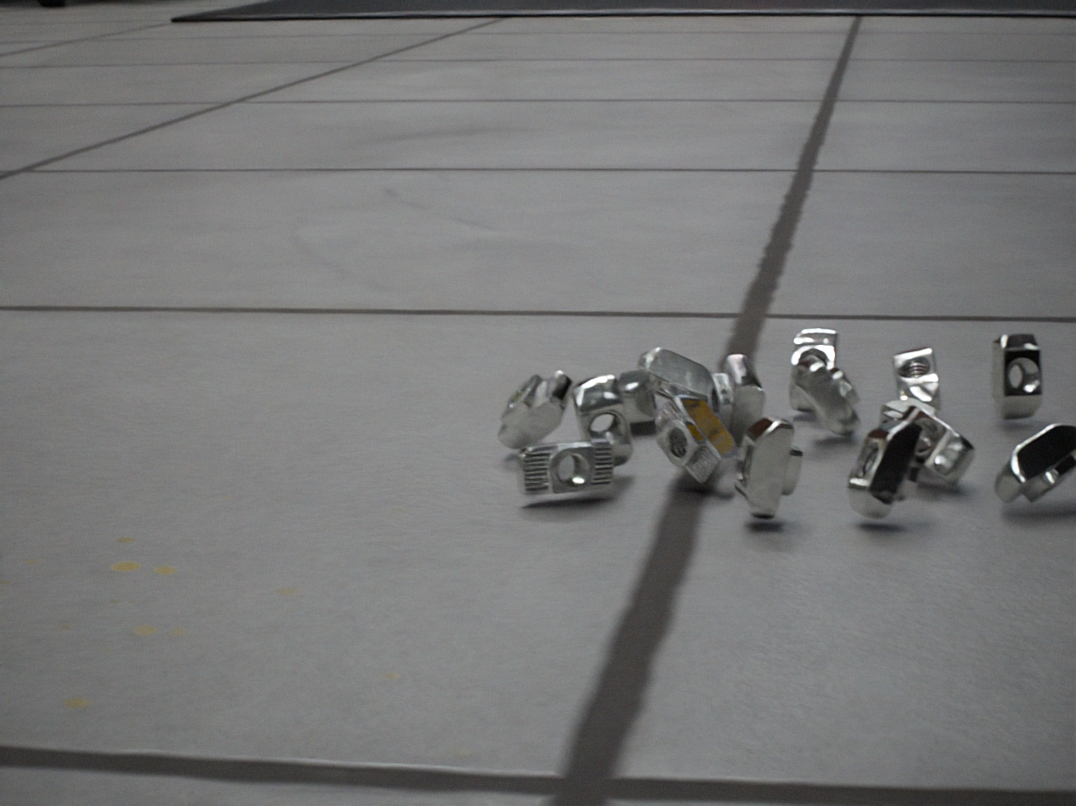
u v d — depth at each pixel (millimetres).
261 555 353
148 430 439
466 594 332
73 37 1852
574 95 1178
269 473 404
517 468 378
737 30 1750
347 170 862
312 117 1083
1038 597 324
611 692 289
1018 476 364
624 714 281
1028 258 630
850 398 416
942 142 932
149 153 939
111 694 291
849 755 266
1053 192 771
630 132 985
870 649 304
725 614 320
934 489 385
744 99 1141
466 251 657
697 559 347
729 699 286
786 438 360
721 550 352
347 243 677
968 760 263
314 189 807
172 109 1145
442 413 450
